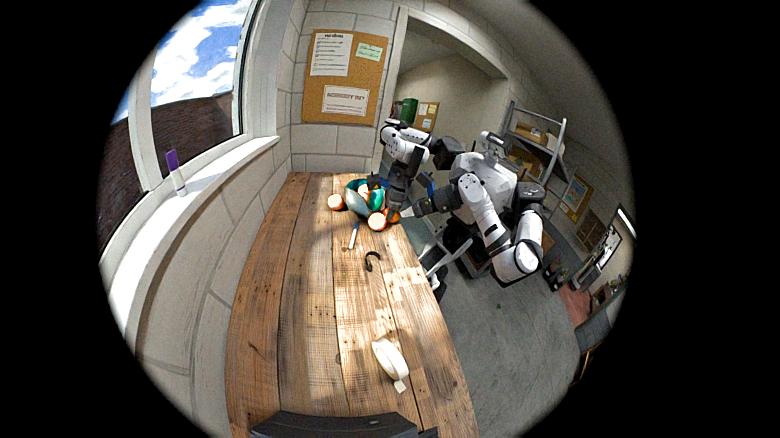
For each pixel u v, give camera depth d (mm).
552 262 1368
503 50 380
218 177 232
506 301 1166
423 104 1995
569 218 1060
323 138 858
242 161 326
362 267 440
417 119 2242
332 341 261
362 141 914
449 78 1298
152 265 55
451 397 140
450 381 178
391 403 149
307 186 768
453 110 1413
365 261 452
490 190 403
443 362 225
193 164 225
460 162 487
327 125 812
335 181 854
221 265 256
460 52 589
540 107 675
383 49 527
